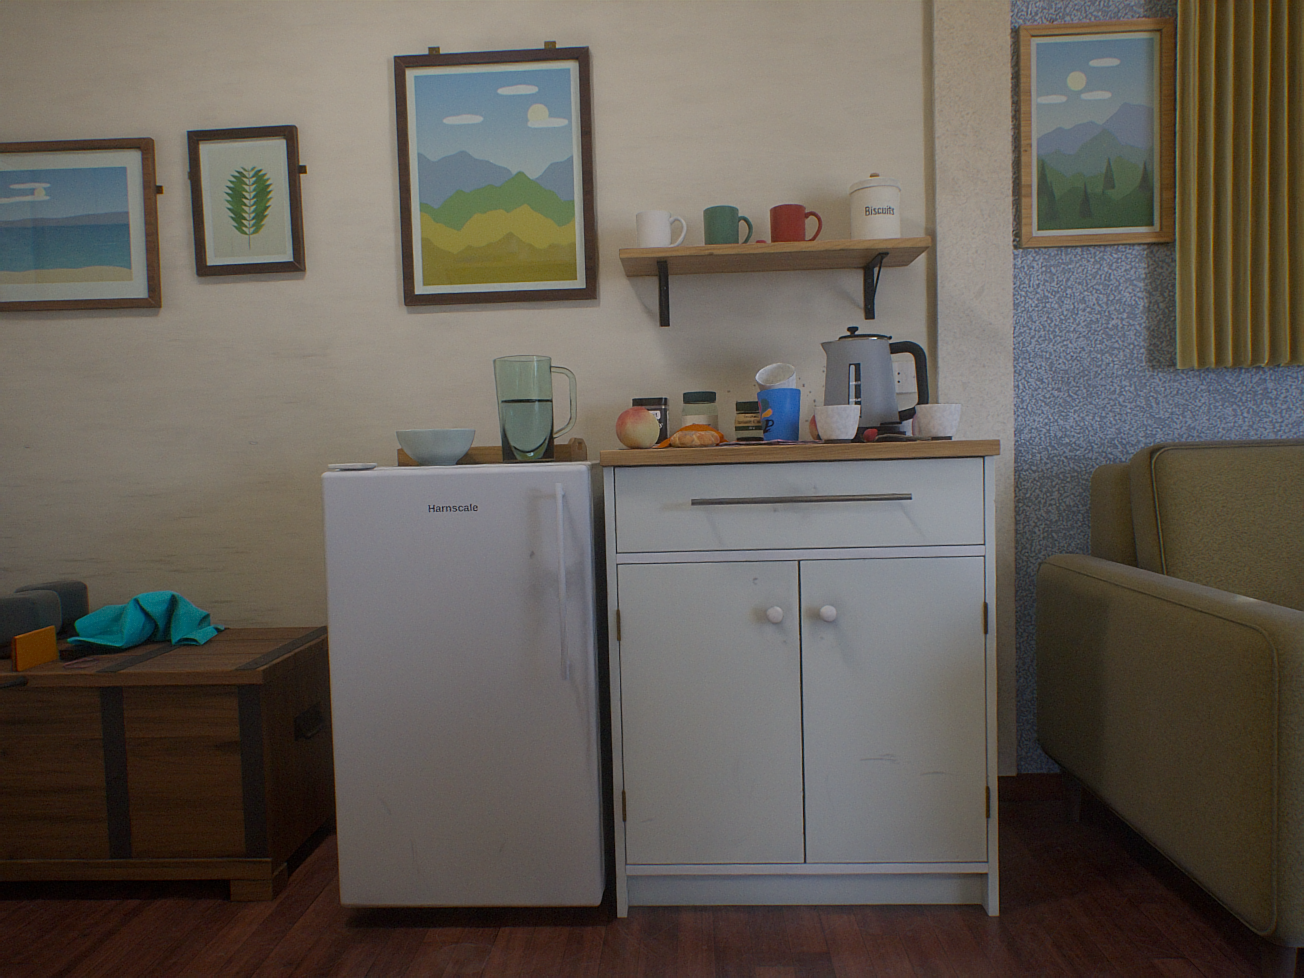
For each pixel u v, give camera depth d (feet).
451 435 5.127
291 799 5.676
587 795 4.890
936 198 6.303
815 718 4.945
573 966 4.584
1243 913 3.956
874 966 4.510
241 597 6.745
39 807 5.408
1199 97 6.125
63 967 4.707
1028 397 6.405
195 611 6.208
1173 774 4.452
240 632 6.416
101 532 6.769
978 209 6.293
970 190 6.289
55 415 6.739
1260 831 3.828
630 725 4.994
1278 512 5.403
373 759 4.934
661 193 6.456
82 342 6.702
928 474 4.851
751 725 4.963
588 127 6.398
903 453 4.787
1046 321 6.375
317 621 6.728
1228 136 6.053
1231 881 4.001
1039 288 6.362
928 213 6.379
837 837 4.973
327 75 6.521
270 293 6.620
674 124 6.428
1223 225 6.105
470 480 4.832
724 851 5.006
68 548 6.787
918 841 4.954
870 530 4.880
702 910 5.105
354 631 4.903
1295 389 6.321
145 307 6.637
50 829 5.412
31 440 6.757
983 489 4.861
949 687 4.904
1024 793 6.510
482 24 6.453
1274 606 4.071
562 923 5.007
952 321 6.339
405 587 4.878
